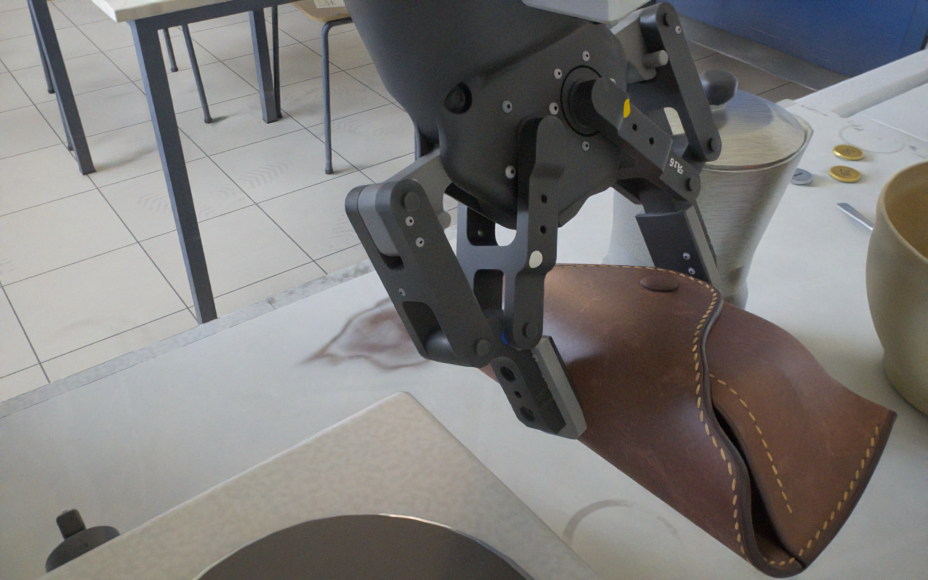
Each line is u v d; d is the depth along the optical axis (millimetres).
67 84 2239
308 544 304
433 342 246
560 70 253
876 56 2883
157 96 1485
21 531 398
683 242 300
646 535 401
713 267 304
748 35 3266
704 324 254
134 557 311
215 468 430
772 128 393
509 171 242
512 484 424
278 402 468
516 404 268
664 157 275
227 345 503
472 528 324
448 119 232
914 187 478
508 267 247
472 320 236
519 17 215
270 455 437
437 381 483
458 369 491
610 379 253
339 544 304
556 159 242
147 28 1413
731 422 226
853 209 629
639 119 267
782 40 3154
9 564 384
